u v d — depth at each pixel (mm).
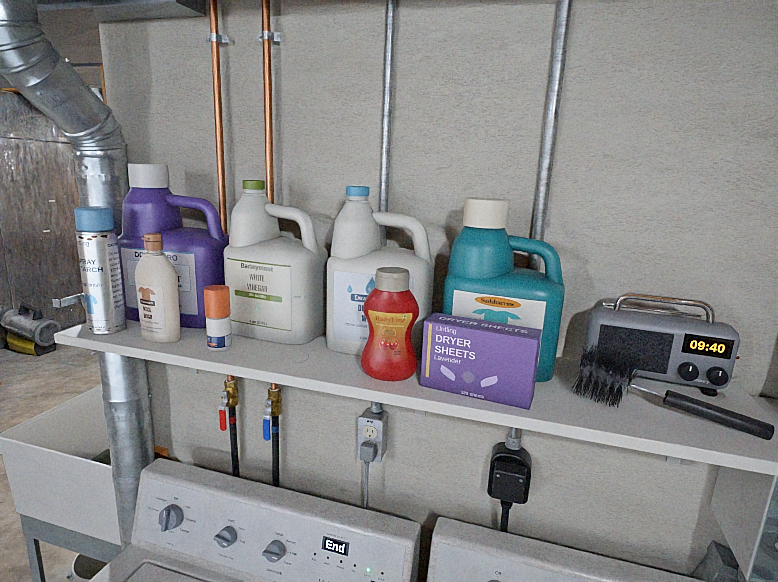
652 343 779
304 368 817
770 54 755
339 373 803
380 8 909
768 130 778
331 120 987
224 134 1065
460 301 811
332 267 853
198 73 1050
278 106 1013
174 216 1002
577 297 924
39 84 900
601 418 692
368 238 851
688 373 757
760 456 613
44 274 4825
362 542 995
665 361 778
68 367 4194
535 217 893
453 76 899
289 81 994
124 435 1201
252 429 1235
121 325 951
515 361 698
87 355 4457
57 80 915
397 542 976
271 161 1010
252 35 994
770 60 756
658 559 997
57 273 4958
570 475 1011
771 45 752
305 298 901
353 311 857
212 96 1053
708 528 952
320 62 966
